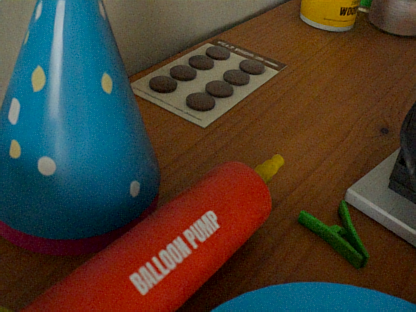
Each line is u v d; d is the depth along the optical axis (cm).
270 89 46.9
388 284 28.3
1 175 26.3
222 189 27.2
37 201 25.7
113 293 20.3
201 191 26.9
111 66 26.4
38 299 19.7
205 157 36.6
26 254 26.4
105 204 26.9
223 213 26.0
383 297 25.0
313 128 42.1
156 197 31.6
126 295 20.5
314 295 24.8
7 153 26.0
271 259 29.0
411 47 61.2
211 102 42.4
